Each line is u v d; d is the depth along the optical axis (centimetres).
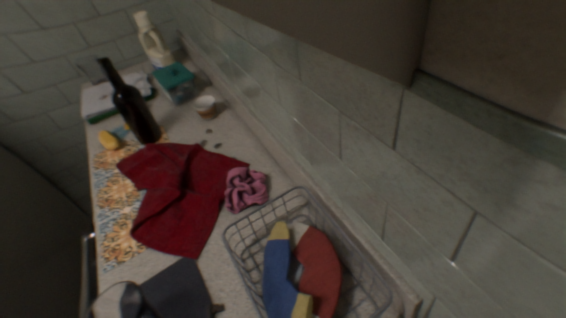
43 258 122.8
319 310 50.2
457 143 26.4
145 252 68.9
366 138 38.9
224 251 66.0
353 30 20.7
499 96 21.8
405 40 24.0
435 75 25.8
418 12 23.1
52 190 151.7
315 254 57.2
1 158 132.0
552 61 18.6
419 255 40.6
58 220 143.6
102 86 123.8
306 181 66.1
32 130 140.2
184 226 71.5
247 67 71.6
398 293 49.1
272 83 61.1
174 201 76.3
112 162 93.6
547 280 25.6
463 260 32.9
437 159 29.4
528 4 18.3
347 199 53.7
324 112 46.2
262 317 47.1
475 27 21.1
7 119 134.4
